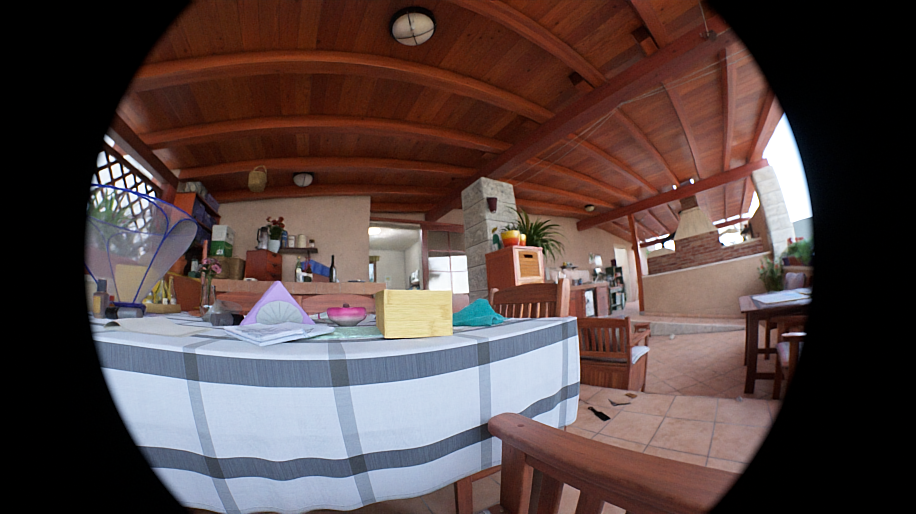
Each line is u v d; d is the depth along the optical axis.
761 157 1.764
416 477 0.293
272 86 1.026
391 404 0.318
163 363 0.157
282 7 0.545
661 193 3.938
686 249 3.545
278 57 0.784
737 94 0.889
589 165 2.966
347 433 0.273
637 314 4.622
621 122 1.703
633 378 1.479
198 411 0.168
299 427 0.246
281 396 0.245
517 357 0.440
